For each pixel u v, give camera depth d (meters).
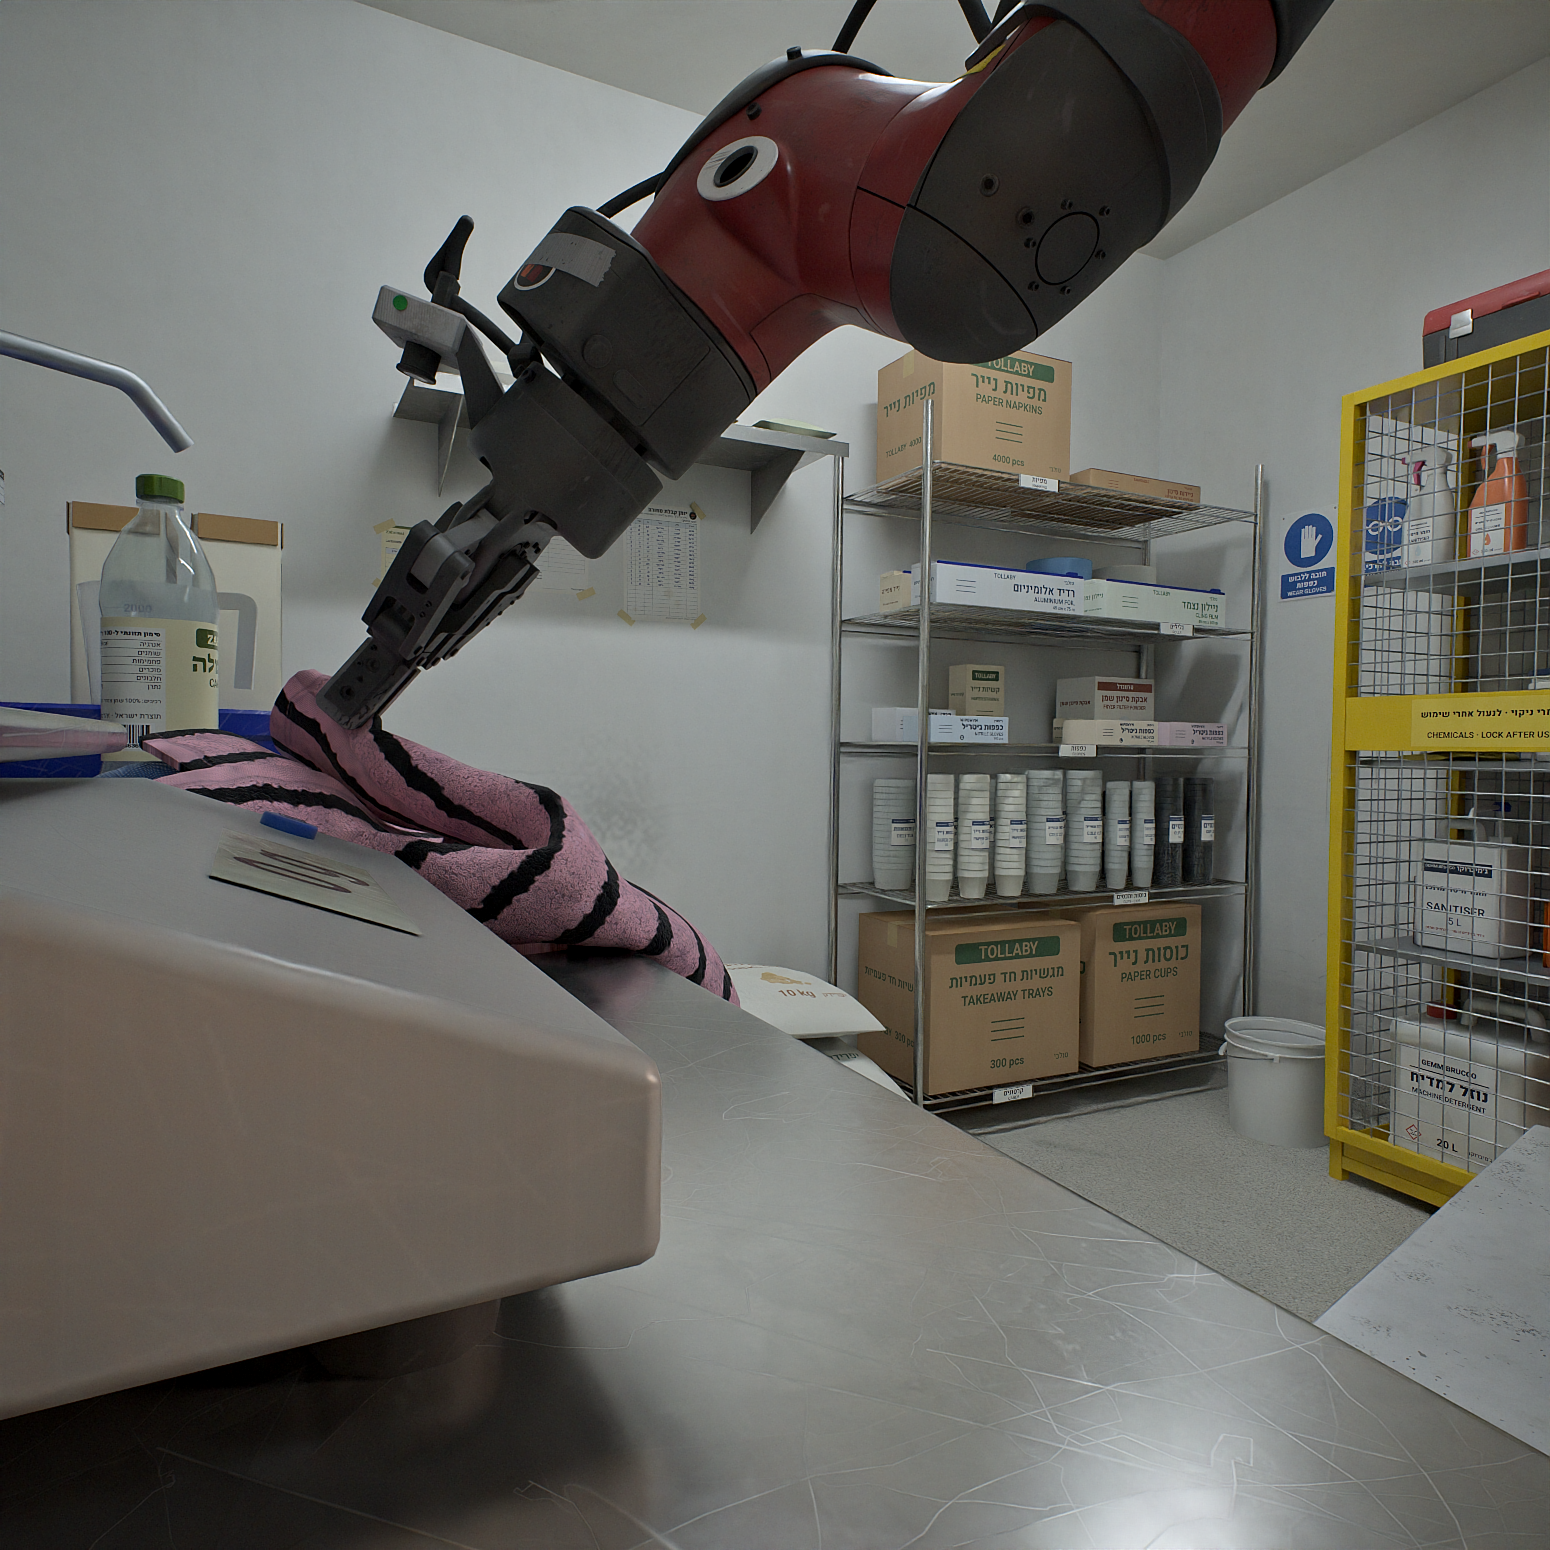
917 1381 0.135
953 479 2.660
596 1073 0.133
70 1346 0.108
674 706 2.661
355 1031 0.120
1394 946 2.330
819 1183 0.195
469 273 2.403
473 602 0.441
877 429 2.800
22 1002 0.105
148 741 0.418
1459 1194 0.498
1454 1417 0.130
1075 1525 0.111
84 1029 0.108
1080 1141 2.590
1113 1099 2.905
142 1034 0.110
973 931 2.607
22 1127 0.106
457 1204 0.125
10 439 2.021
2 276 2.011
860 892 2.924
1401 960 2.709
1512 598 2.477
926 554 2.473
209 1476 0.117
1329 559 2.884
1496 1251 0.442
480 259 2.413
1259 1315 0.152
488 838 0.435
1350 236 2.842
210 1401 0.130
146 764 0.417
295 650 2.255
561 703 2.526
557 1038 0.132
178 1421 0.126
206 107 2.158
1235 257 3.167
